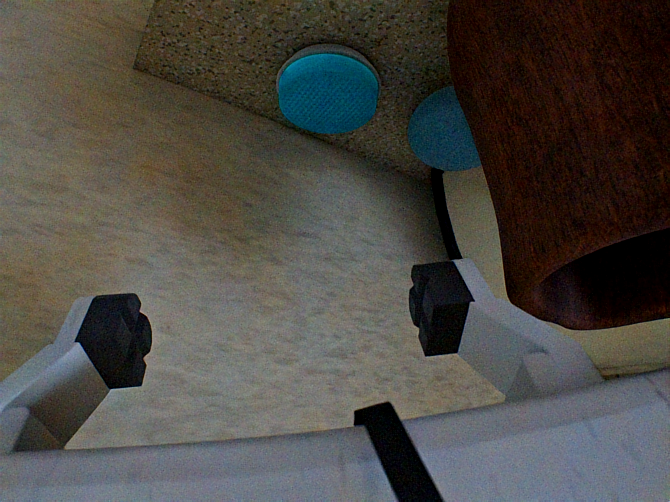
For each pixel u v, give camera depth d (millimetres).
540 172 116
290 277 304
